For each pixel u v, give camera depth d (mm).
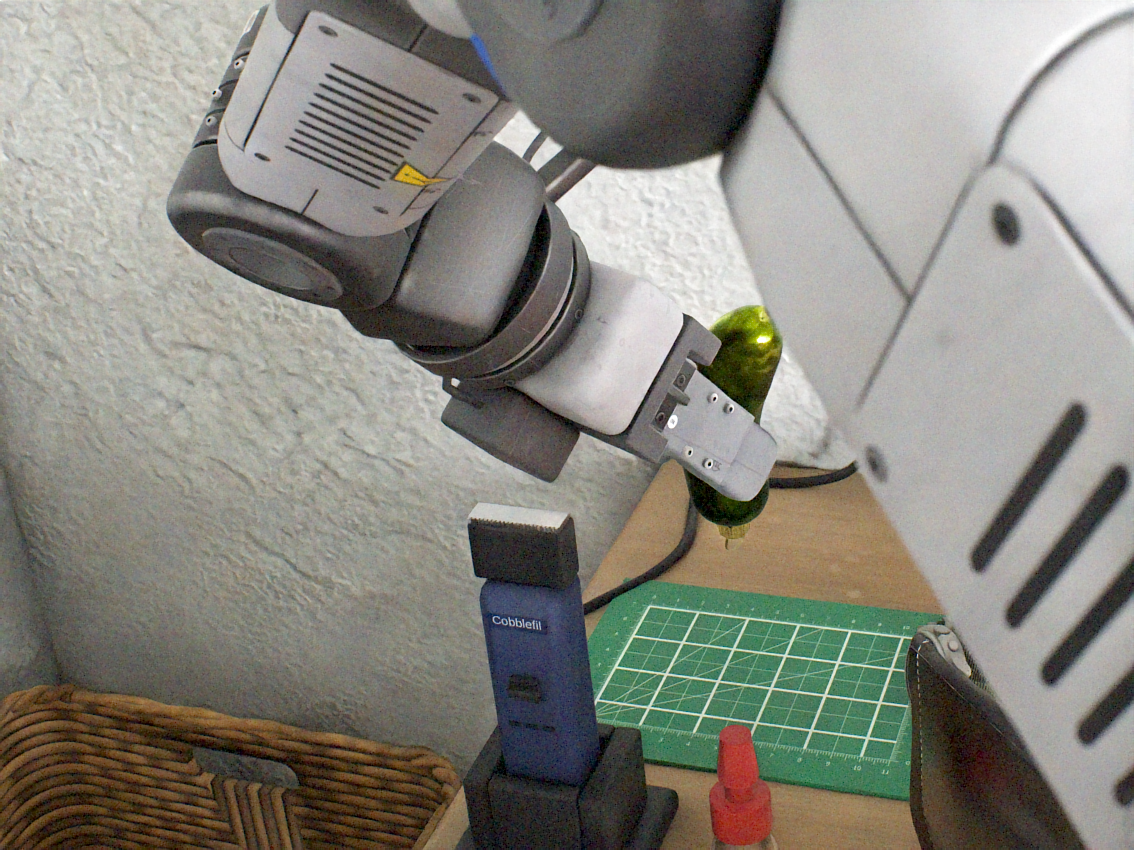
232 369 1110
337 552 1146
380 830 1141
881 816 745
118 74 1044
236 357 1105
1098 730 176
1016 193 166
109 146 1068
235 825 1183
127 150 1065
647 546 946
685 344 609
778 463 1016
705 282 982
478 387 600
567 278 582
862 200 192
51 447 1187
